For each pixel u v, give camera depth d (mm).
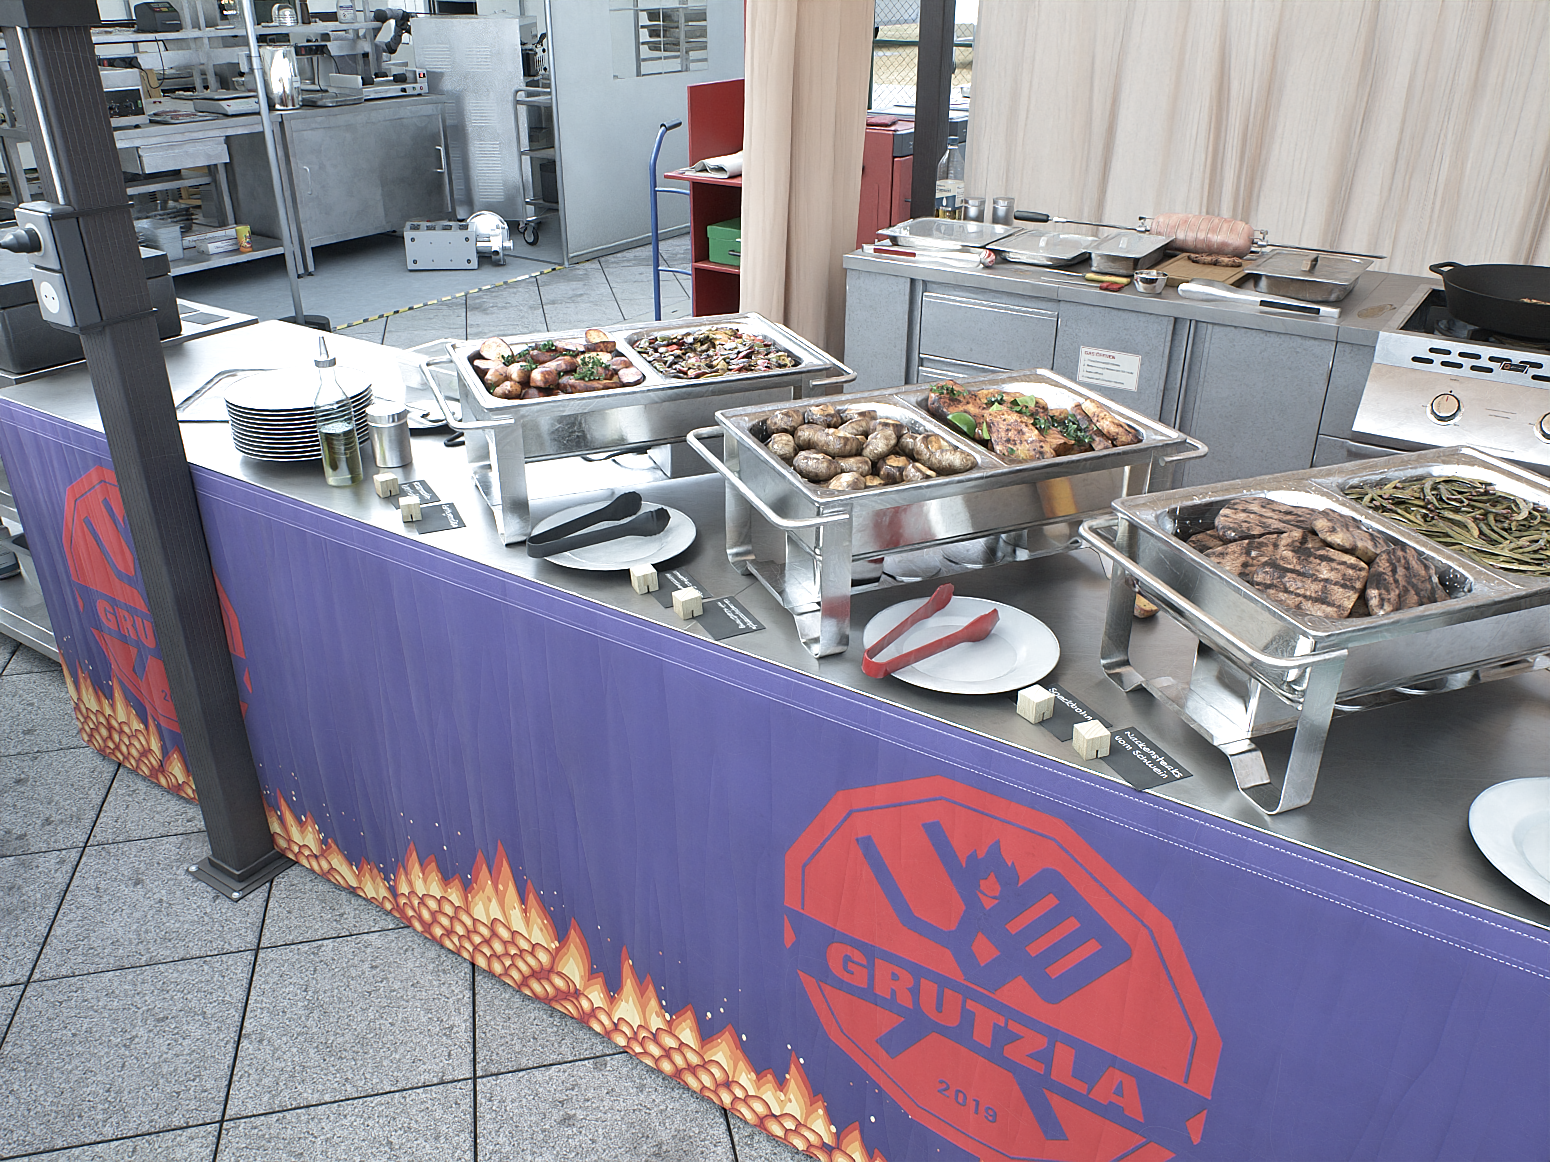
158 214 7224
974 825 1488
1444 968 1219
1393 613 1230
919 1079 1718
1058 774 1393
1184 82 3771
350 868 2424
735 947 1830
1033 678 1510
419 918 2333
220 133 6566
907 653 1519
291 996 2248
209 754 2378
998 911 1520
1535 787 1317
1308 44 3547
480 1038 2162
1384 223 3628
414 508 1965
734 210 4473
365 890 2427
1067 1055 1541
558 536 1857
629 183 7740
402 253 7794
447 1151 1957
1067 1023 1521
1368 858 1243
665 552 1834
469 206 8220
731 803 1715
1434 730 1449
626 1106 2035
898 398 1821
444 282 7110
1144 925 1401
